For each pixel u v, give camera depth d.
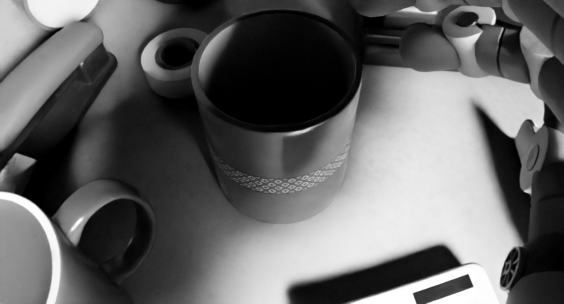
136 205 0.220
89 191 0.185
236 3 0.377
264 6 0.373
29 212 0.167
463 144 0.294
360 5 0.192
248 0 0.378
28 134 0.273
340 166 0.241
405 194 0.276
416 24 0.211
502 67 0.174
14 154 0.290
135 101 0.322
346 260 0.255
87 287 0.175
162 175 0.288
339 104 0.194
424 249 0.256
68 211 0.179
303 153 0.204
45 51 0.281
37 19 0.343
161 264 0.256
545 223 0.144
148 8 0.379
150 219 0.224
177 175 0.288
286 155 0.203
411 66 0.209
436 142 0.295
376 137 0.299
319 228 0.266
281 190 0.230
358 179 0.282
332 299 0.243
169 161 0.294
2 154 0.245
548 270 0.128
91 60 0.312
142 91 0.327
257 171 0.216
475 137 0.297
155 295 0.246
